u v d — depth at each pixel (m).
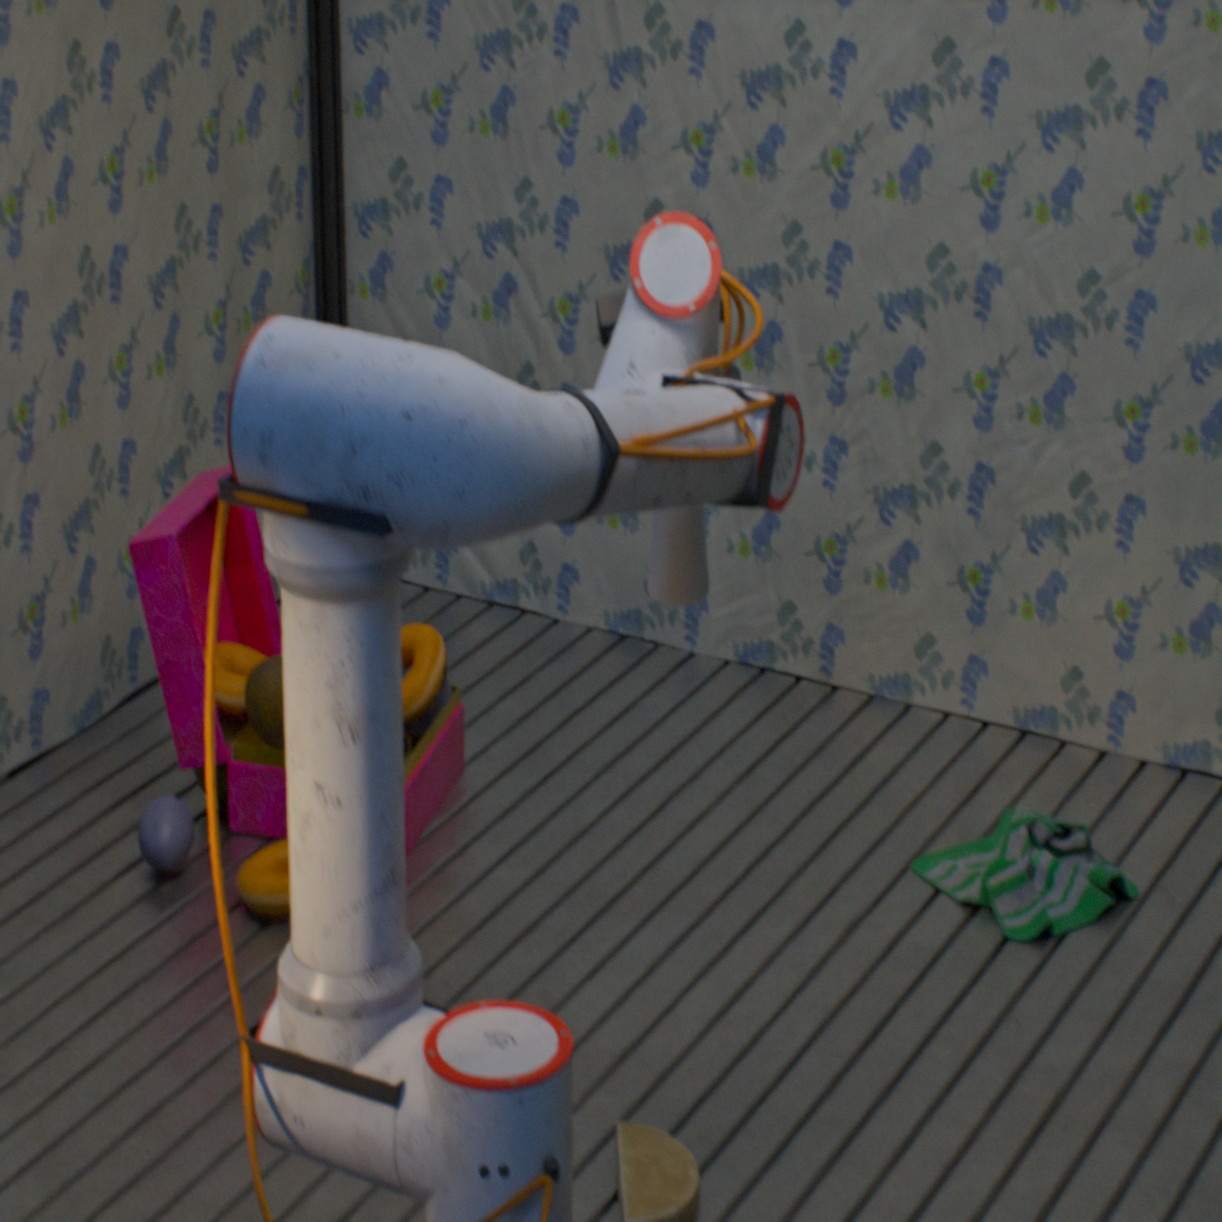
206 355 3.457
